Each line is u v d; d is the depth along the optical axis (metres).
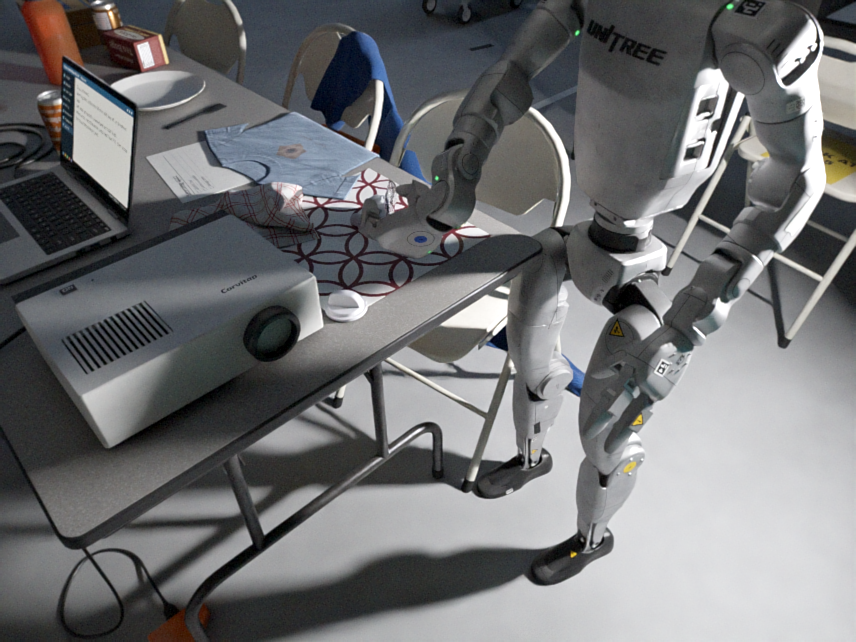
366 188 1.147
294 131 1.320
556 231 1.092
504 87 0.836
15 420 0.751
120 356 0.694
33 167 1.222
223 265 0.818
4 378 0.803
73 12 1.671
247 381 0.794
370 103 1.625
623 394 0.774
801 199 0.755
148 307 0.756
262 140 1.289
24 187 1.138
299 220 1.054
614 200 0.875
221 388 0.786
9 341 0.838
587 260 0.977
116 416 0.691
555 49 0.855
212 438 0.728
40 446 0.722
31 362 0.824
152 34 1.594
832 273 1.765
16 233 1.026
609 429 1.026
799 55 0.653
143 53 1.576
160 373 0.704
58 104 1.161
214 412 0.757
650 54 0.725
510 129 1.336
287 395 0.776
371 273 0.957
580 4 0.844
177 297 0.770
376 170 1.199
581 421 1.075
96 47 1.736
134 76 1.527
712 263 0.786
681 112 0.747
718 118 0.781
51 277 0.960
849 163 1.806
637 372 0.771
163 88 1.509
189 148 1.274
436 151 1.447
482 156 0.821
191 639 1.249
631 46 0.744
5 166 1.219
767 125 0.713
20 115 1.404
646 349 0.777
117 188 1.036
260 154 1.244
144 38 1.571
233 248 0.846
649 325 0.918
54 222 1.050
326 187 1.144
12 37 1.807
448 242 1.016
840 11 1.890
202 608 1.290
